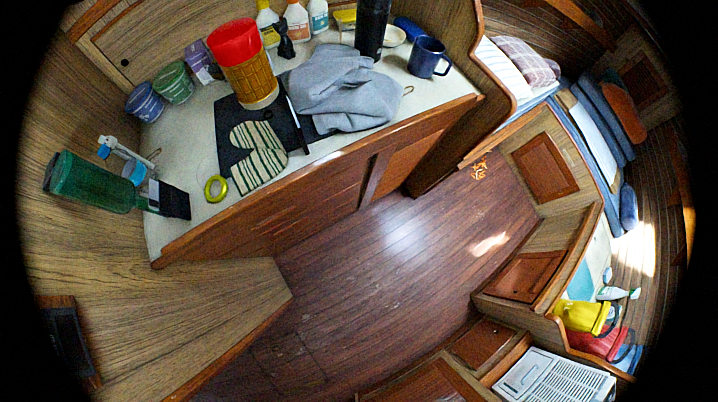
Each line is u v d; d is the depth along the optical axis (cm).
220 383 78.6
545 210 117.5
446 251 116.2
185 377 19.5
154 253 28.9
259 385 82.3
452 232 120.1
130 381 9.6
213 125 38.6
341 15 47.3
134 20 20.3
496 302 81.9
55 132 10.2
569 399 20.8
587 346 33.2
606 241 64.8
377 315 102.9
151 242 29.5
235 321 46.0
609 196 65.3
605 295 48.3
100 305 12.5
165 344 20.7
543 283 64.9
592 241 64.6
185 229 31.2
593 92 70.1
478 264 114.0
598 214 65.8
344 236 116.5
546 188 109.9
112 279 17.2
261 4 34.1
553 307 50.6
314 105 37.0
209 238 32.0
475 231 120.8
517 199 129.9
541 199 117.1
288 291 101.6
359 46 41.5
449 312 104.0
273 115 39.1
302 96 35.2
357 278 109.4
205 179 34.6
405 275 110.9
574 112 75.5
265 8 35.6
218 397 74.0
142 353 15.0
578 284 56.6
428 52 37.3
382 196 113.3
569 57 82.9
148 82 33.0
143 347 16.0
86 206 16.4
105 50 19.4
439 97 43.9
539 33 72.2
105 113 24.3
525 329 63.1
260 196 30.8
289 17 39.6
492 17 69.1
